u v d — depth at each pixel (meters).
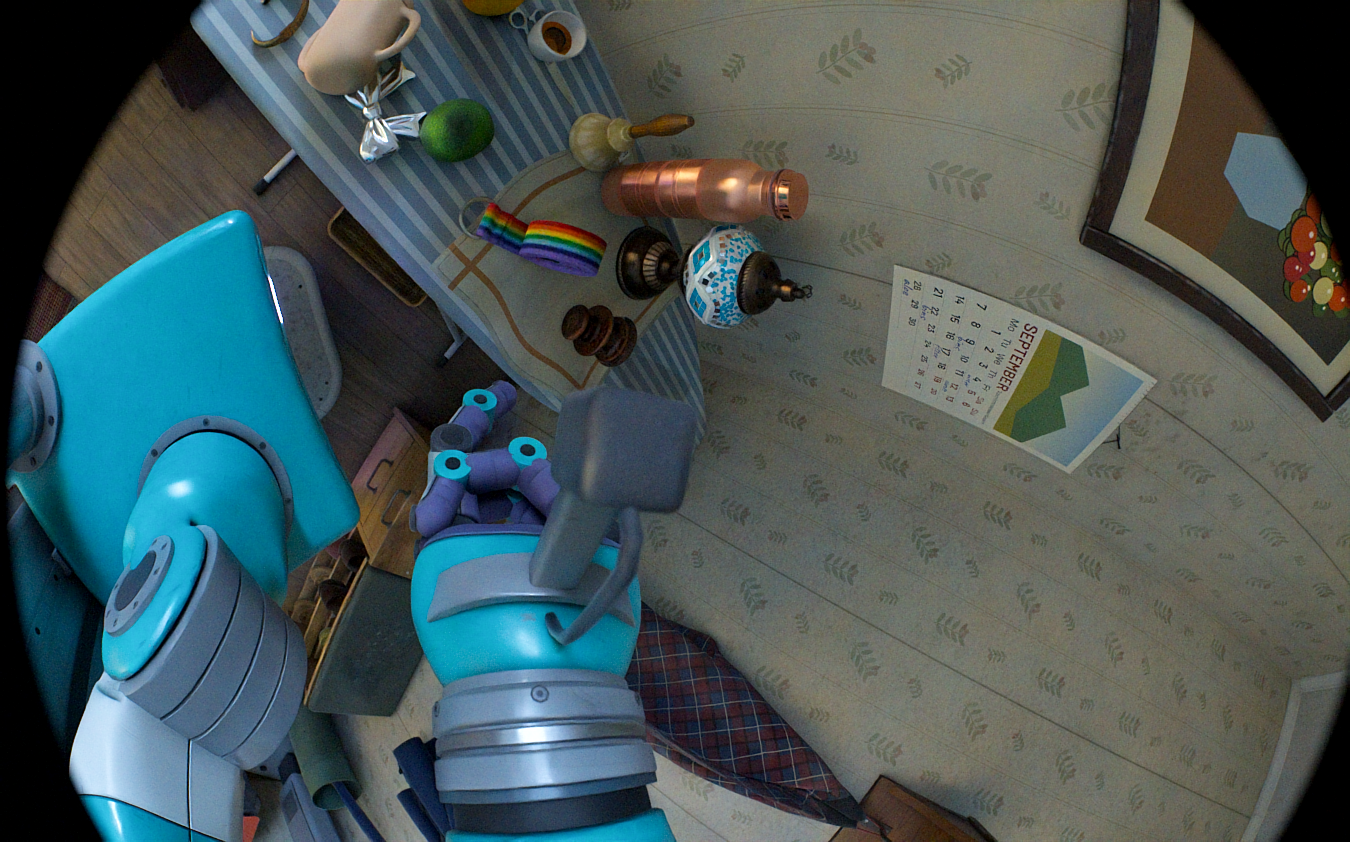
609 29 0.309
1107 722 0.424
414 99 0.200
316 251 0.619
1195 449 0.273
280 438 0.199
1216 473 0.252
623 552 0.056
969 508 0.719
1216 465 0.247
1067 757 0.436
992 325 0.435
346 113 0.160
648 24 0.289
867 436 0.859
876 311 0.579
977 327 0.457
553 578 0.087
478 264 0.358
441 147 0.216
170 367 0.102
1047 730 0.481
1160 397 0.288
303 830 0.608
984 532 0.689
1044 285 0.333
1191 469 0.295
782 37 0.254
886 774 0.567
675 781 0.676
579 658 0.090
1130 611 0.489
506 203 0.343
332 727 0.903
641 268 0.507
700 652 0.723
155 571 0.059
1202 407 0.231
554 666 0.086
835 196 0.434
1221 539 0.285
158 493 0.084
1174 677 0.374
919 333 0.546
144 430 0.093
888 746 0.590
